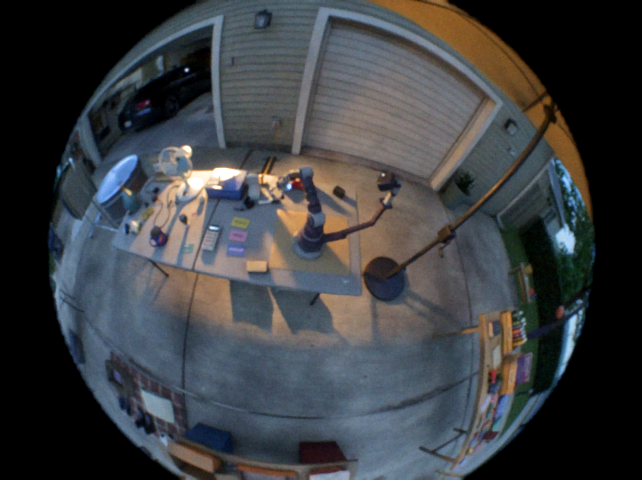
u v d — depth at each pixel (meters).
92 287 0.853
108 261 1.125
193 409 0.809
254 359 1.229
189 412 0.773
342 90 1.760
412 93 1.607
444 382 1.309
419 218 2.367
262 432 0.876
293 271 0.901
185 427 0.642
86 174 0.515
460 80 1.137
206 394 0.944
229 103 1.687
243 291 1.486
